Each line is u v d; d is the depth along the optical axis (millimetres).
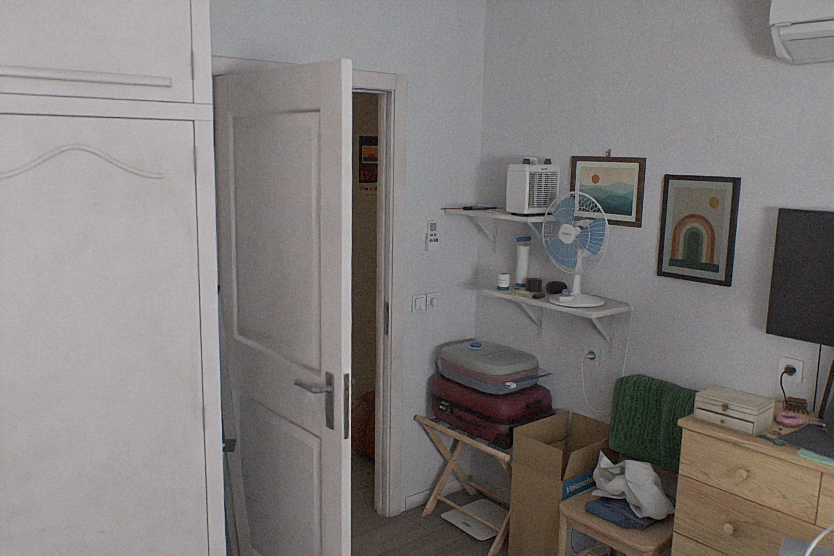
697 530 2397
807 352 2514
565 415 3302
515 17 3371
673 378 2926
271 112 2401
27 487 1911
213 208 2129
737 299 2689
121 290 1994
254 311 2631
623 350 3096
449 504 3556
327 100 2134
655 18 2830
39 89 1792
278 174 2403
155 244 2035
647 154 2917
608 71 3017
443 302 3618
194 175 2078
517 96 3409
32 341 1868
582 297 3005
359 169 4634
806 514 2117
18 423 1874
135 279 2014
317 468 2403
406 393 3550
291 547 2593
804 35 2248
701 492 2372
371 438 4120
